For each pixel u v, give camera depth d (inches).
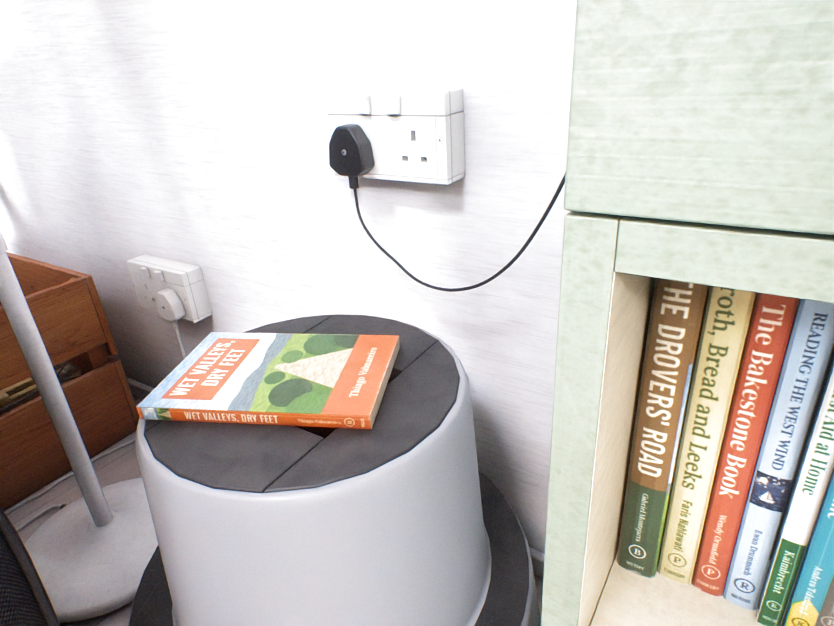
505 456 27.85
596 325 8.74
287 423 16.13
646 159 7.32
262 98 27.00
